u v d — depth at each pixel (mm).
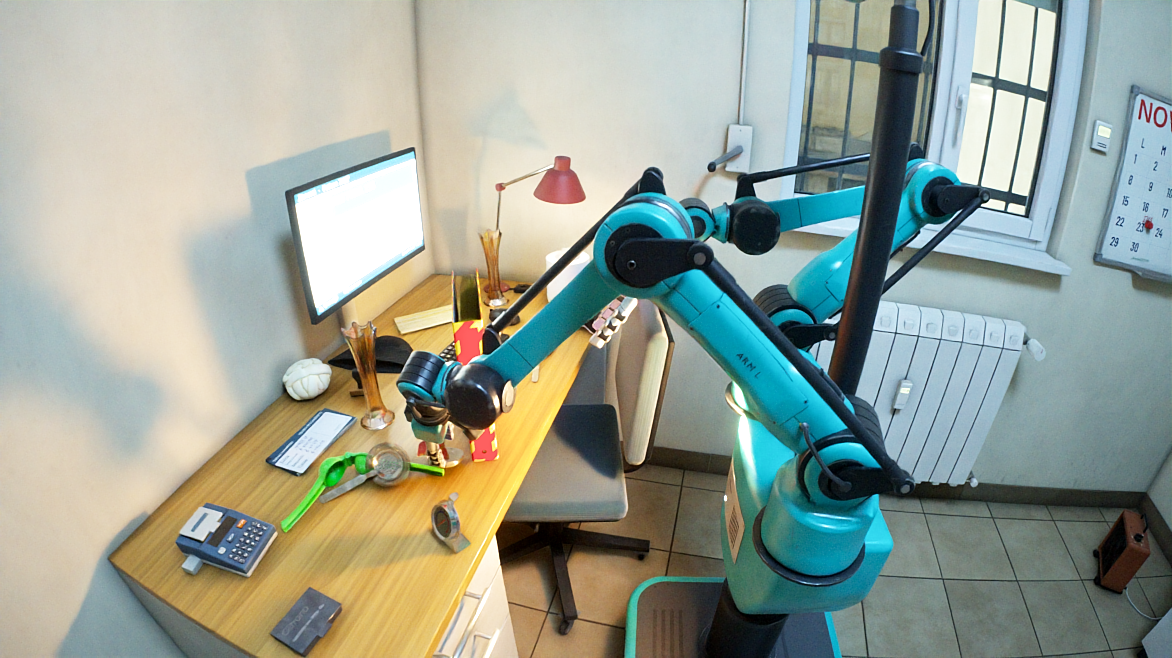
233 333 1054
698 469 2087
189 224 890
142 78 699
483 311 1658
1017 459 1717
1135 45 966
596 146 1607
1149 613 1176
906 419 1639
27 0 424
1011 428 1668
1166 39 907
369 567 802
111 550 728
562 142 1626
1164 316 1289
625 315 917
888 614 1443
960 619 1378
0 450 511
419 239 1559
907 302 1580
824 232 1489
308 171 1221
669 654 1159
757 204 817
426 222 1848
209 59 840
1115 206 1206
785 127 1442
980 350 1461
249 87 968
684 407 1975
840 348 741
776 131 1454
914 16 512
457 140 1700
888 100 568
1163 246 1188
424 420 821
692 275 552
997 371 1473
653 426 1242
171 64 753
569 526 1841
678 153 1558
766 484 805
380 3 1337
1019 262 1348
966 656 1255
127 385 780
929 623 1387
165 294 855
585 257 1606
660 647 1178
